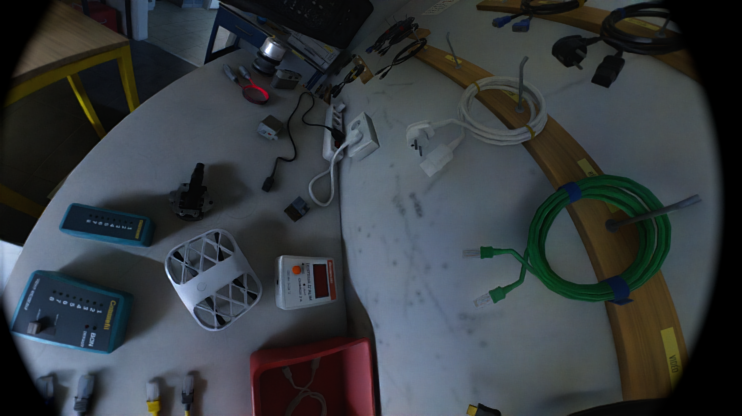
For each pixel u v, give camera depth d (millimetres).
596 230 59
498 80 141
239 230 207
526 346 84
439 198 237
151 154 119
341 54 1112
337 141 455
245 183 242
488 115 196
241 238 205
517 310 109
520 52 146
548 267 75
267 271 216
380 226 308
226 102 247
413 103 337
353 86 662
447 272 193
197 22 825
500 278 138
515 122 145
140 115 104
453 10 304
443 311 175
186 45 726
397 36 445
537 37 114
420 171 277
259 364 105
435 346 159
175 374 60
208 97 213
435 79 302
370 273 289
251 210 235
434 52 299
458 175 221
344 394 177
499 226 158
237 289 169
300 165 365
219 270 138
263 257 221
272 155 310
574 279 72
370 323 248
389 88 433
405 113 348
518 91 122
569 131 96
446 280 189
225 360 109
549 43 99
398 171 315
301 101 475
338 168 490
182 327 93
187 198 145
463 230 195
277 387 128
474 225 185
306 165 380
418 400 130
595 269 56
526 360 76
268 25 605
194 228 153
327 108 599
